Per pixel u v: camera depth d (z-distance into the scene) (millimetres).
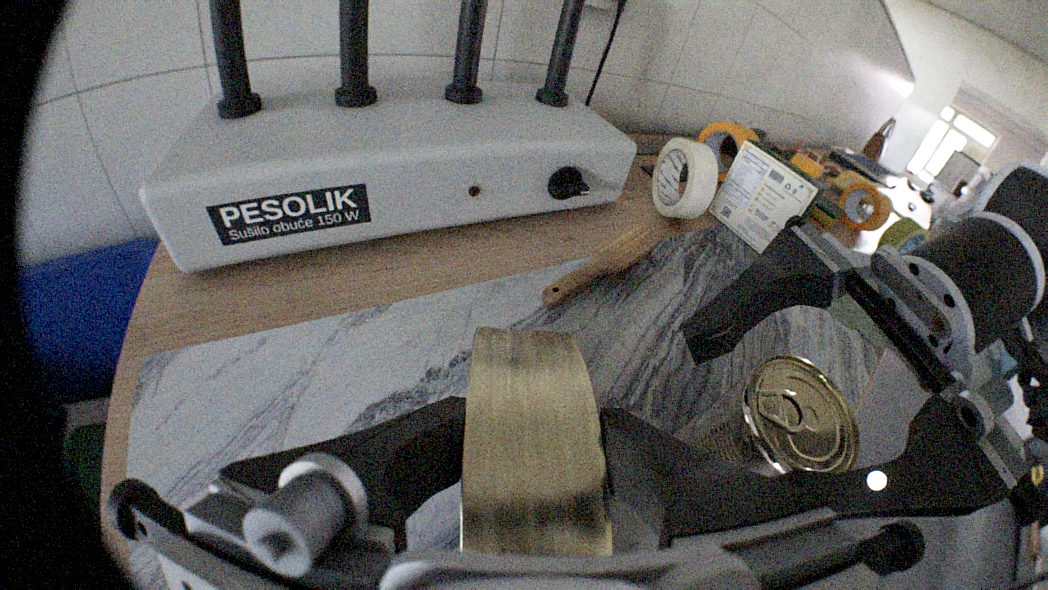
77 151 158
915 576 696
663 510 80
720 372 284
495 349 141
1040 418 122
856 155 1401
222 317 179
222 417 134
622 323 301
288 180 199
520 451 101
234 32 180
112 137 193
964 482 57
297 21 289
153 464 89
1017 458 52
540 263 334
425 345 230
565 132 356
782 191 421
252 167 180
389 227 277
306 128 232
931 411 78
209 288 189
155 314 150
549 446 105
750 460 131
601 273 314
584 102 620
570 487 97
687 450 92
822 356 333
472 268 304
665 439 100
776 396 148
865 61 1187
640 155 633
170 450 101
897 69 1508
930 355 96
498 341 149
